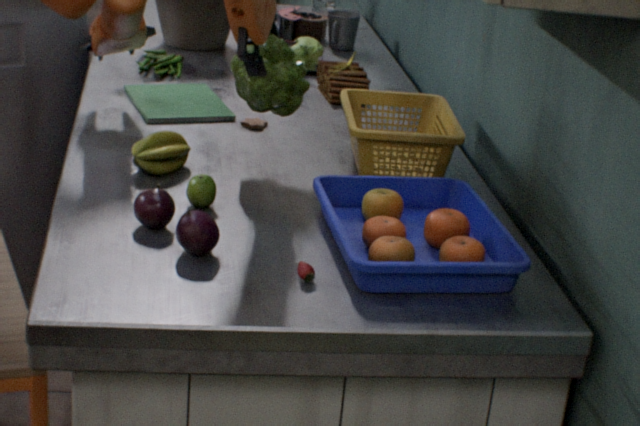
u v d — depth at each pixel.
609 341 1.478
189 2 2.617
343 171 1.983
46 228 2.880
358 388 1.514
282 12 2.875
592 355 1.534
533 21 1.824
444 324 1.468
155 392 1.481
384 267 1.504
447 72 2.364
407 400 1.530
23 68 2.690
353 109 2.103
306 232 1.715
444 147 1.895
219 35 2.693
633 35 1.428
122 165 1.919
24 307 1.767
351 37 2.805
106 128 2.097
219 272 1.558
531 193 1.814
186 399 1.490
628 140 1.439
